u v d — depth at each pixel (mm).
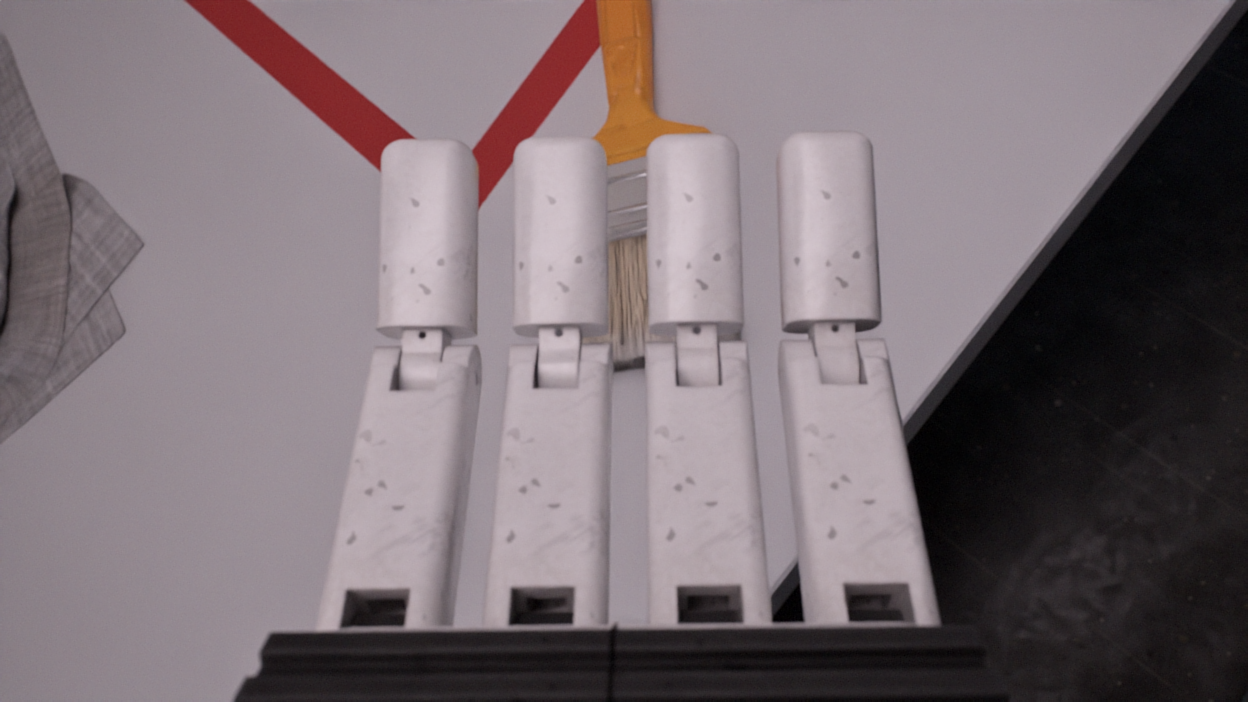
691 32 488
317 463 508
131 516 545
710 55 481
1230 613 993
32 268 617
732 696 97
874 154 439
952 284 413
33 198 635
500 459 140
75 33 661
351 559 130
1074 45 418
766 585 127
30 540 568
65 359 590
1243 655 981
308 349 528
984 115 425
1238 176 1084
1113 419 1072
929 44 442
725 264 151
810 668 103
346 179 546
